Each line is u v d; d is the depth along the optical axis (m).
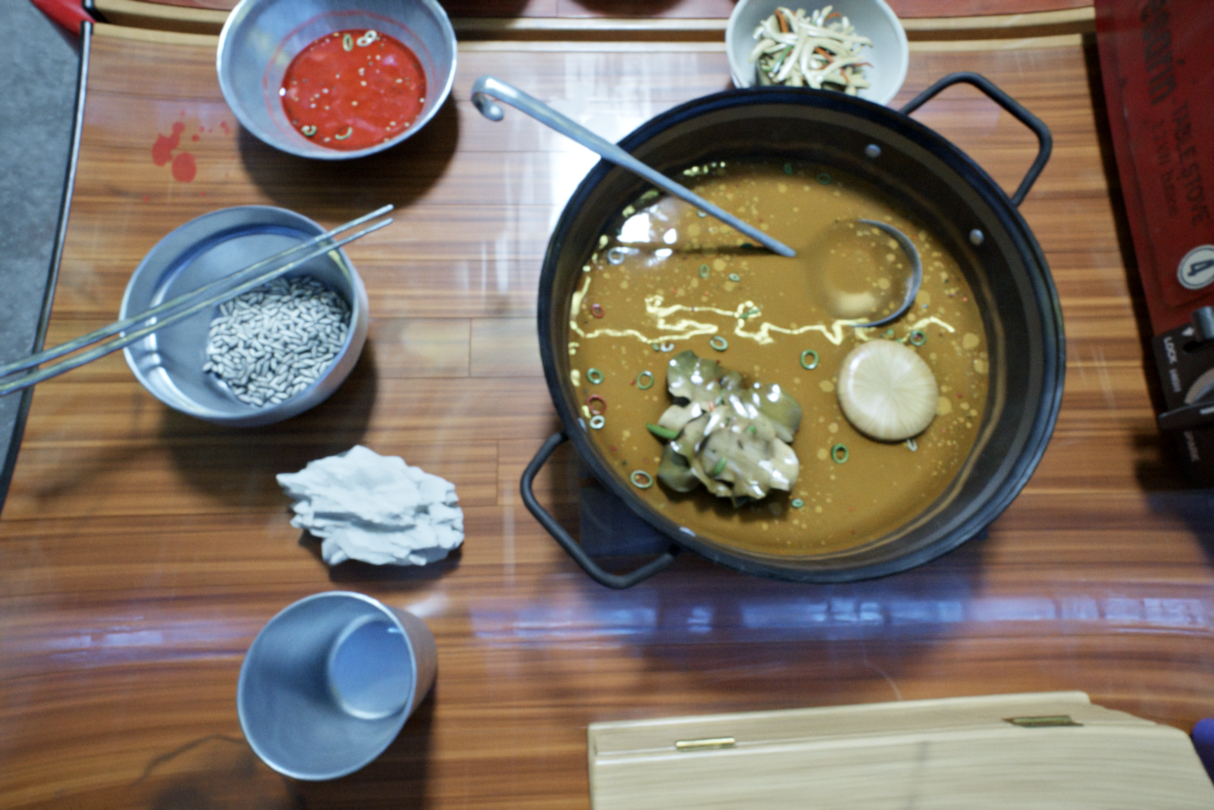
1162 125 0.438
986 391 0.387
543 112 0.352
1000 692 0.389
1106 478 0.425
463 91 0.484
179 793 0.363
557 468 0.415
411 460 0.413
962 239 0.399
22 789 0.365
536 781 0.370
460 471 0.413
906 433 0.376
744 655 0.390
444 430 0.419
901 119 0.384
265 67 0.462
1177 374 0.418
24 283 1.219
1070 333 0.450
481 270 0.448
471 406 0.424
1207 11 0.425
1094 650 0.397
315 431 0.416
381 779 0.368
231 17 0.447
